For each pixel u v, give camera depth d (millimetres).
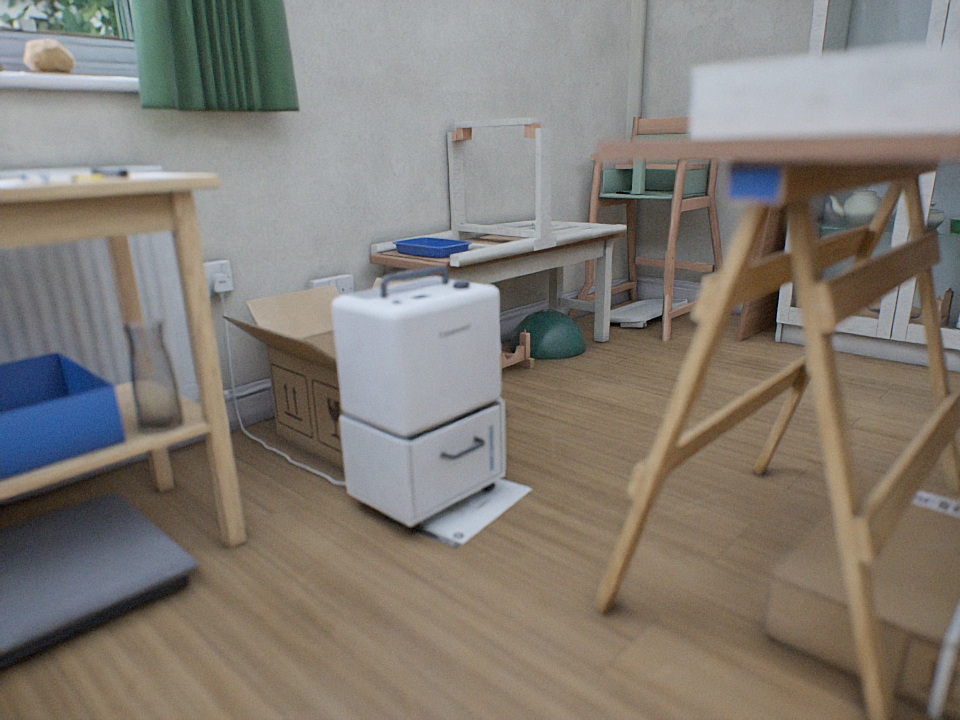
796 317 2592
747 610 1167
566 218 2967
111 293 1591
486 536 1407
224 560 1348
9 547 1279
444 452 1400
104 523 1363
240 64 1689
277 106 1790
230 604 1217
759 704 973
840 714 952
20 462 1105
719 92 799
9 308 1445
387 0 2083
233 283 1904
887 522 932
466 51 2356
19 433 1095
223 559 1352
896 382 2216
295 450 1832
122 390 1494
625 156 851
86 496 1615
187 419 1322
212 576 1299
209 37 1650
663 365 2442
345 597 1228
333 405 1661
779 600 1064
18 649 1075
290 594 1240
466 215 2517
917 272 1134
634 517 1064
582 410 2053
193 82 1626
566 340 2549
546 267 2375
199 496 1601
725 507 1494
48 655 1105
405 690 1014
